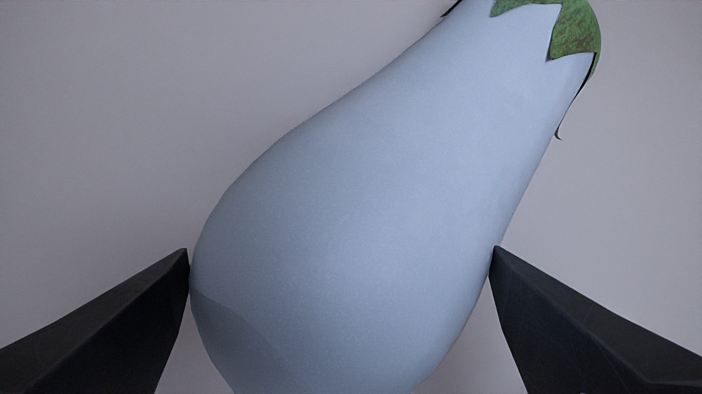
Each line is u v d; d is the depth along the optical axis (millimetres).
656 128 189
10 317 168
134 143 174
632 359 77
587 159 187
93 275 171
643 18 191
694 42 192
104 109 173
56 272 170
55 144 171
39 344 80
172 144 175
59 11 173
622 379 77
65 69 173
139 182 173
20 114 171
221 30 178
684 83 191
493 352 181
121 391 93
